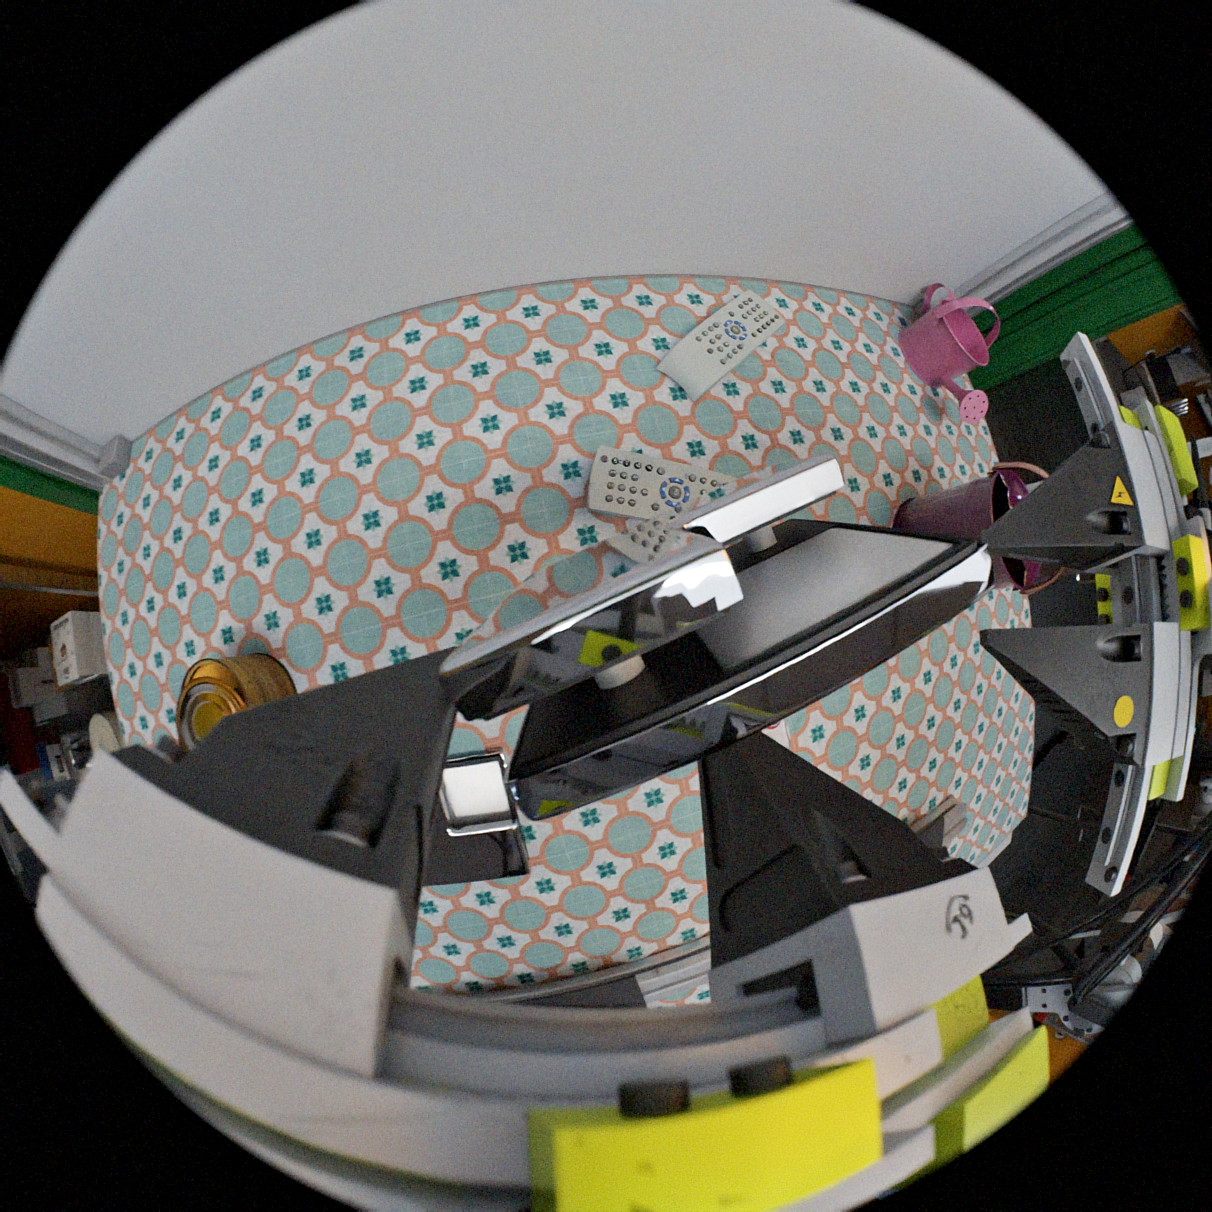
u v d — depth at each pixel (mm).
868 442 453
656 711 76
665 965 373
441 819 328
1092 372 75
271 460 342
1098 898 505
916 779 454
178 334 218
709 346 394
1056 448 832
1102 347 512
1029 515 88
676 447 410
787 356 439
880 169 218
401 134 153
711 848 83
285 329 309
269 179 132
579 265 377
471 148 191
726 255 389
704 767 97
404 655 363
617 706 85
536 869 374
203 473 325
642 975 357
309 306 296
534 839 375
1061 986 90
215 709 241
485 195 247
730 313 399
